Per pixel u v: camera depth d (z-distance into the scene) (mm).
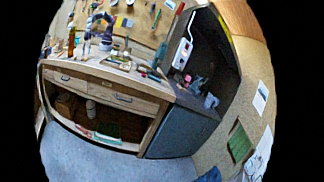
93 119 860
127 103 524
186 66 1083
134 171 857
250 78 454
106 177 628
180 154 1166
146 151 953
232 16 360
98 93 440
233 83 799
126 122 1133
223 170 684
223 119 940
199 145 1187
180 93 658
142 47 874
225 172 635
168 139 832
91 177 511
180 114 664
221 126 954
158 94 518
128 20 651
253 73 378
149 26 738
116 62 483
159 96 527
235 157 525
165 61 882
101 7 443
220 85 1065
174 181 944
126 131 1032
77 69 304
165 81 690
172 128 742
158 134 750
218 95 1094
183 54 659
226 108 908
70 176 298
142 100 534
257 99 326
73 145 565
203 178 776
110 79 406
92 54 453
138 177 822
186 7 632
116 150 932
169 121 682
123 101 510
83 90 396
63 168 262
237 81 718
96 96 446
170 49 806
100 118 888
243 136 490
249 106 484
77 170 428
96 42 668
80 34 511
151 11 614
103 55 522
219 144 912
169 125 710
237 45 622
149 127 731
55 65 176
